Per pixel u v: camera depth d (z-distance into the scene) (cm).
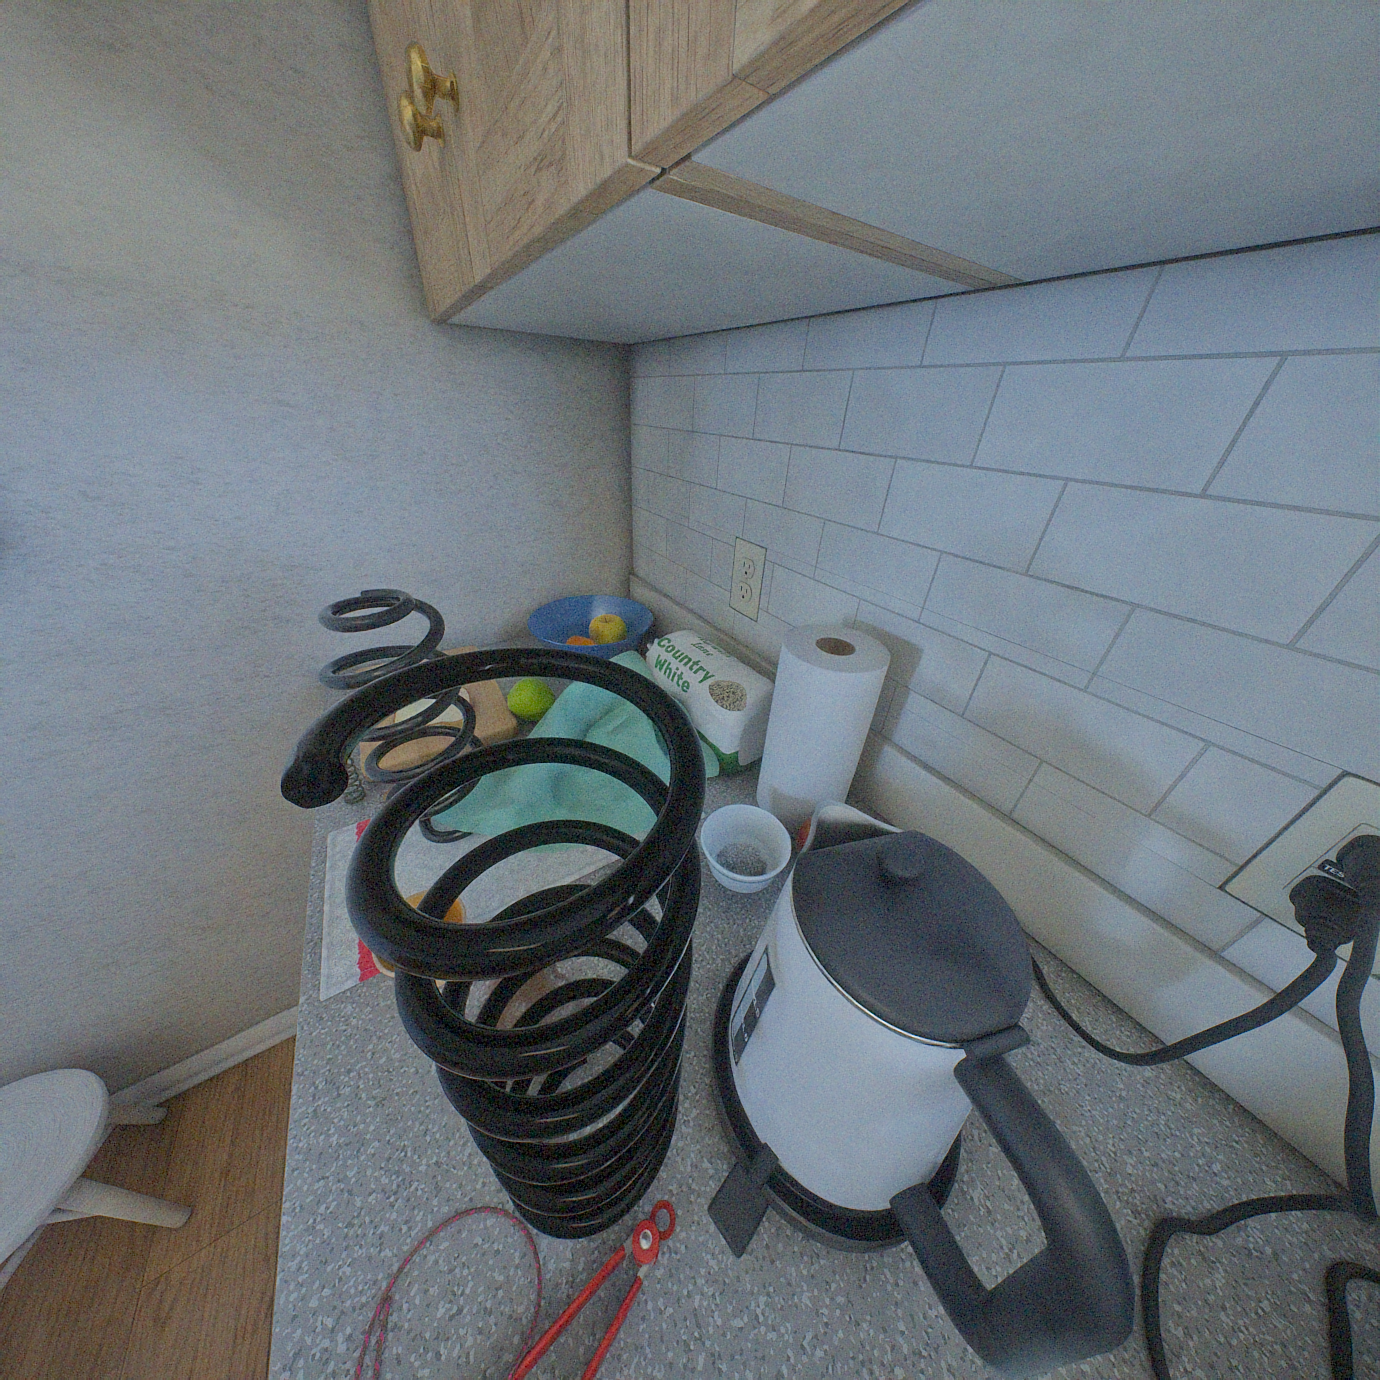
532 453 81.6
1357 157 16.5
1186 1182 30.6
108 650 63.7
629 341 76.8
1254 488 27.3
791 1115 25.9
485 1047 13.1
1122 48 12.2
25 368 50.2
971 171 18.6
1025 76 13.3
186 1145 92.3
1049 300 32.9
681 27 15.1
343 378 64.1
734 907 46.1
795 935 23.7
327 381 63.4
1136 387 30.3
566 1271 26.5
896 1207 25.4
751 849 50.3
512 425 77.9
